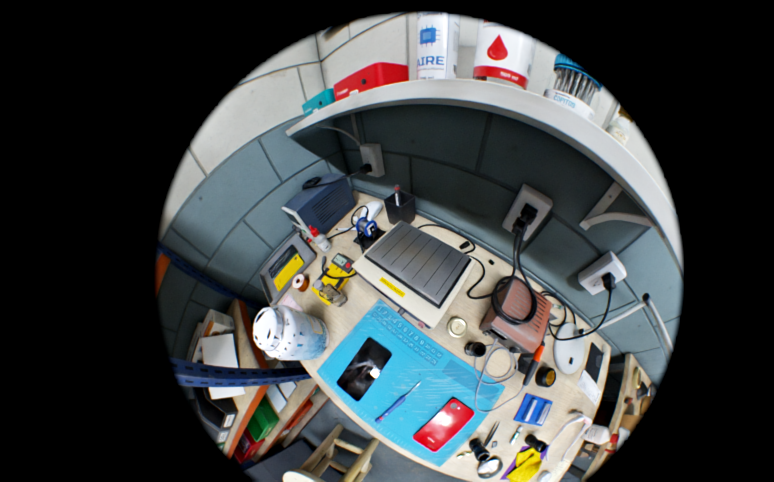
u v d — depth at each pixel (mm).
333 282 375
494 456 162
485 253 439
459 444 192
